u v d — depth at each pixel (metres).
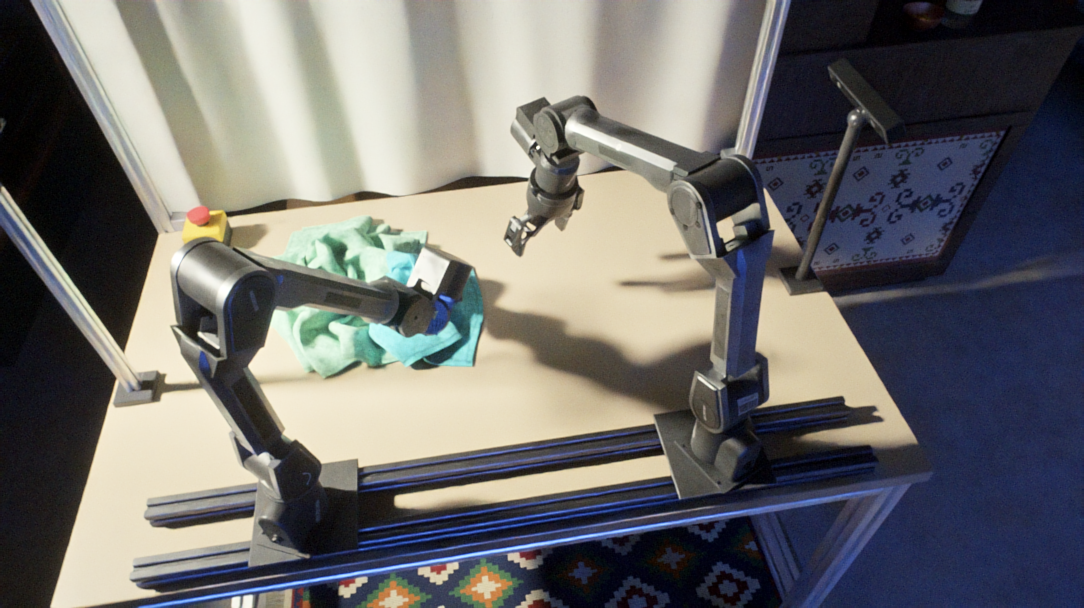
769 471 0.980
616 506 0.967
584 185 1.469
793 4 1.533
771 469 0.982
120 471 1.049
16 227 0.878
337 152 1.390
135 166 1.285
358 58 1.252
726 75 1.381
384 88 1.291
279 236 1.388
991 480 1.877
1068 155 2.797
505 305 1.250
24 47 2.536
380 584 1.732
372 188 1.471
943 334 2.211
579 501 0.966
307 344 1.165
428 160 1.421
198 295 0.657
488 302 1.256
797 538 1.785
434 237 1.374
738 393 0.888
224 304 0.638
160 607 0.976
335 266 1.234
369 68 1.264
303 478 0.850
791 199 1.950
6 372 2.210
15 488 1.938
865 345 2.190
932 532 1.786
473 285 1.279
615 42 1.297
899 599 1.679
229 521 0.991
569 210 1.090
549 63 1.308
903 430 1.060
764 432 1.056
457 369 1.158
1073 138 2.870
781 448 1.045
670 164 0.777
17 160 2.384
